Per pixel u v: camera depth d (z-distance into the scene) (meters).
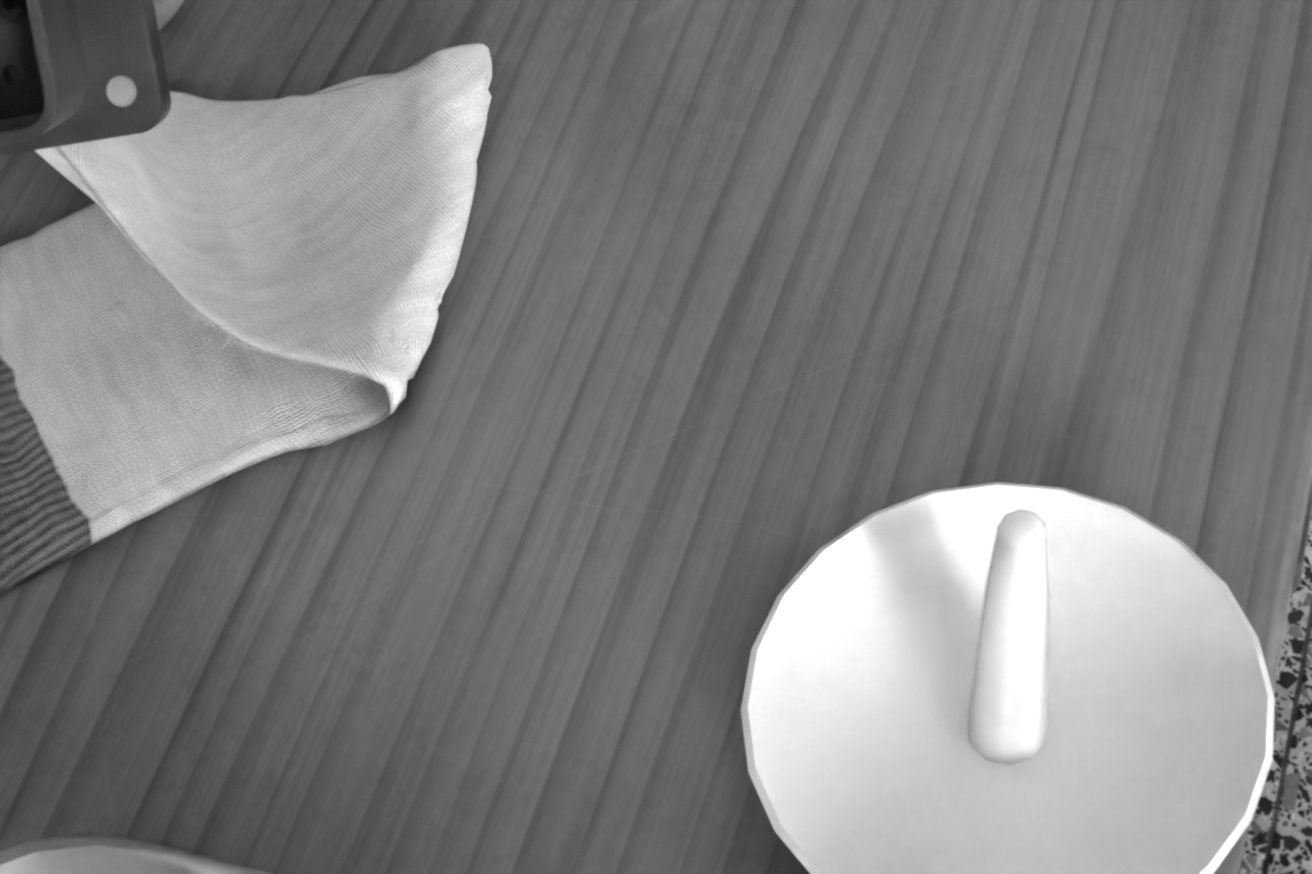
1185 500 0.400
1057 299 0.429
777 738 0.368
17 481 0.426
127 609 0.409
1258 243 0.432
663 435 0.420
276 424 0.427
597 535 0.408
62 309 0.450
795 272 0.439
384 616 0.403
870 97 0.464
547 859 0.372
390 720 0.390
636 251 0.446
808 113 0.463
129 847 0.363
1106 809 0.361
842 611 0.384
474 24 0.488
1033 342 0.423
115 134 0.346
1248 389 0.412
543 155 0.464
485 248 0.451
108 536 0.419
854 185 0.450
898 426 0.415
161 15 0.480
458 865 0.373
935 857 0.360
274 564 0.412
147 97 0.345
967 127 0.457
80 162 0.408
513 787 0.380
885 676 0.380
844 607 0.384
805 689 0.376
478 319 0.440
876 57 0.471
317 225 0.451
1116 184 0.444
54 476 0.425
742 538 0.405
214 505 0.421
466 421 0.426
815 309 0.433
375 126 0.460
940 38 0.472
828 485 0.409
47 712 0.398
